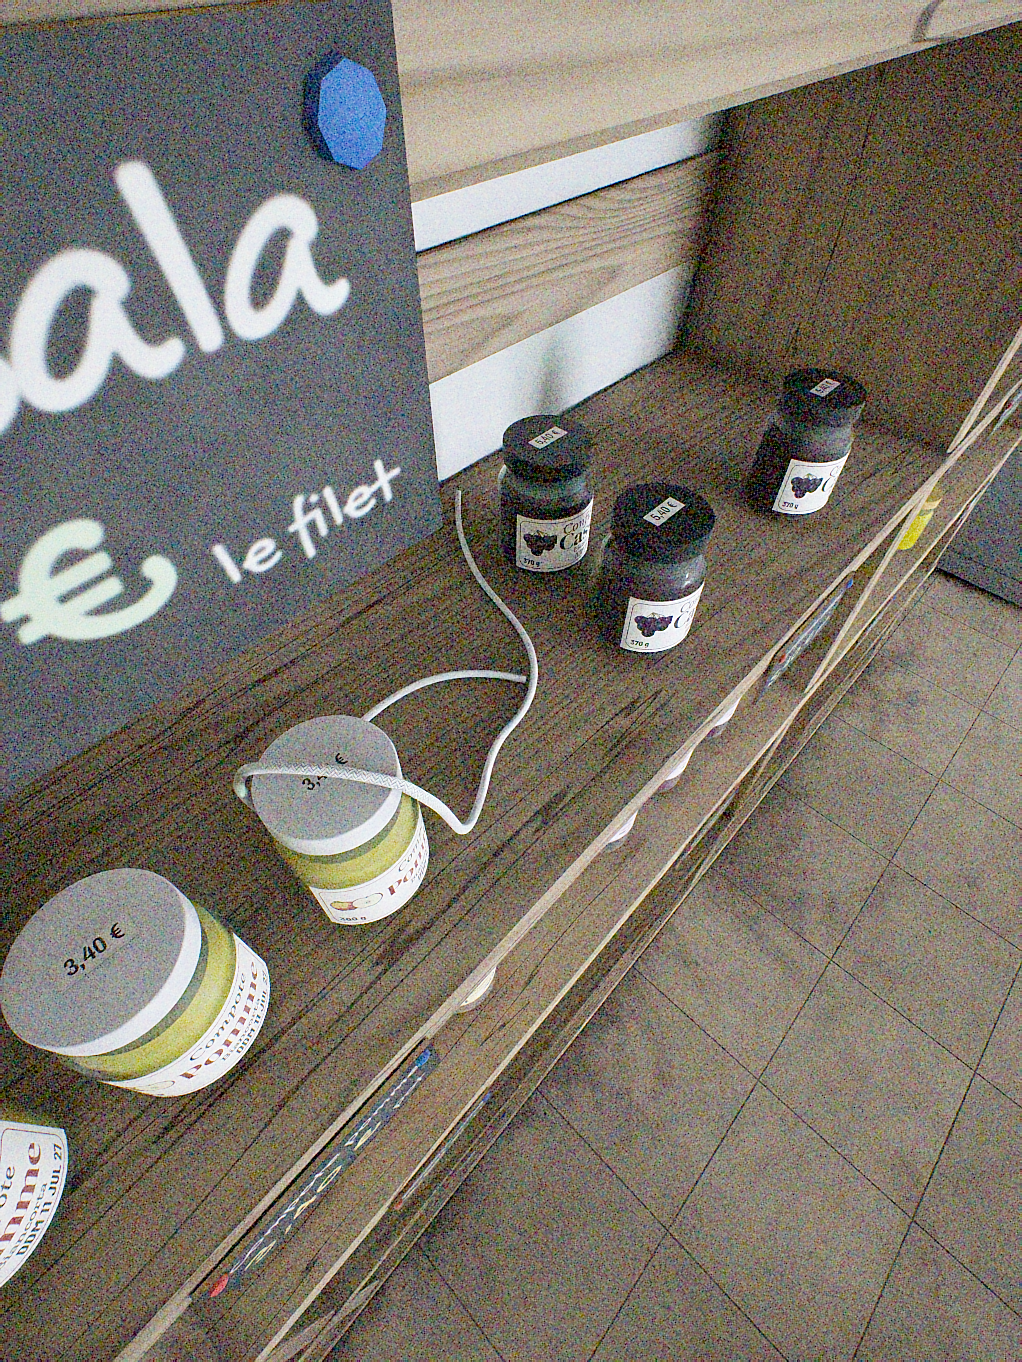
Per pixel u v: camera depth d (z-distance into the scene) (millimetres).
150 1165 289
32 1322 258
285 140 61
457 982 338
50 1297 262
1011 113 489
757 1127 1310
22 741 75
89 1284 265
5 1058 313
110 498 67
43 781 407
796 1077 1365
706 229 681
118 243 56
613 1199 1236
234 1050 296
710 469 627
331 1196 595
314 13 57
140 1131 296
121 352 61
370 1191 597
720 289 712
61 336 57
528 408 645
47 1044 226
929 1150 1291
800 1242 1202
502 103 80
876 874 1643
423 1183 917
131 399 63
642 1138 1296
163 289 60
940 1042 1410
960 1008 1453
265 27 55
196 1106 303
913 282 590
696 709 449
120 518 69
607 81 90
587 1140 1293
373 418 86
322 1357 1061
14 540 63
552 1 78
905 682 2032
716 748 902
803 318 671
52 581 67
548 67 82
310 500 86
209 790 405
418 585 521
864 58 135
